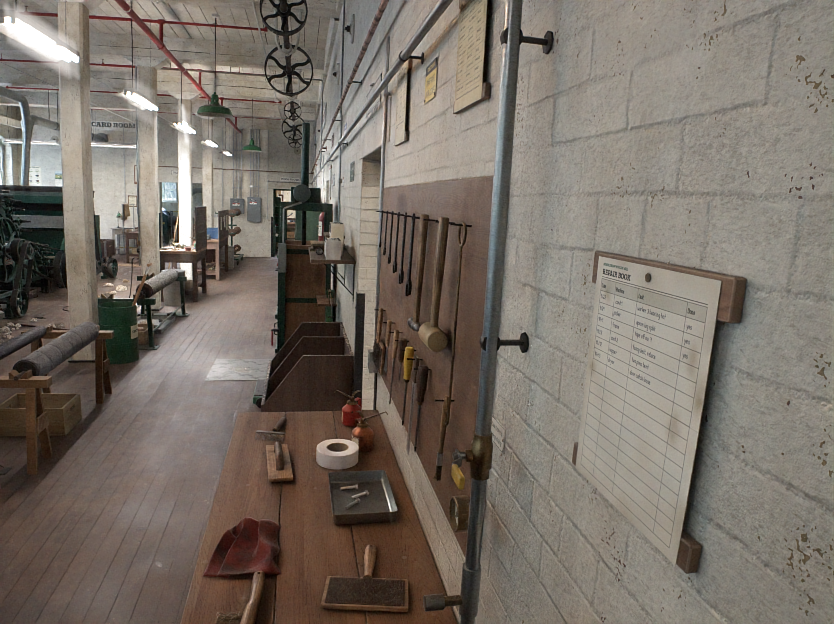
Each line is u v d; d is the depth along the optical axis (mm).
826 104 399
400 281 1860
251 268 14726
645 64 624
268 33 7881
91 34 7977
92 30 7876
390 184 2421
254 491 1880
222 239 12753
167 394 5247
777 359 445
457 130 1392
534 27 929
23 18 3801
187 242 11615
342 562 1531
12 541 2889
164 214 20562
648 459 589
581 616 751
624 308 639
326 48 8053
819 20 402
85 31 5559
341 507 1805
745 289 480
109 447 4082
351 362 3919
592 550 728
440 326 1453
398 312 2066
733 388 493
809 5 410
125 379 5592
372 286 3737
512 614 995
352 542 1627
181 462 3931
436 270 1332
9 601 2450
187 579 2717
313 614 1325
